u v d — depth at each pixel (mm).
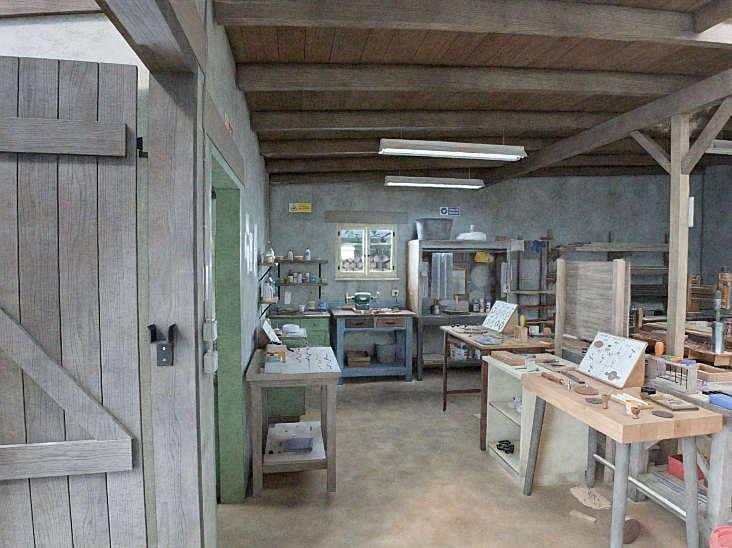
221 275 2725
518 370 3075
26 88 1317
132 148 1410
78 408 1376
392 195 6151
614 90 2859
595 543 2373
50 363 1350
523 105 3522
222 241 2718
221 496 2779
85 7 1401
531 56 2585
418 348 5680
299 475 3183
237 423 2778
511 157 3712
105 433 1401
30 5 1371
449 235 5823
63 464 1369
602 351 2825
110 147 1373
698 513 2145
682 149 2873
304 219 5962
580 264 3462
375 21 1839
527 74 2749
